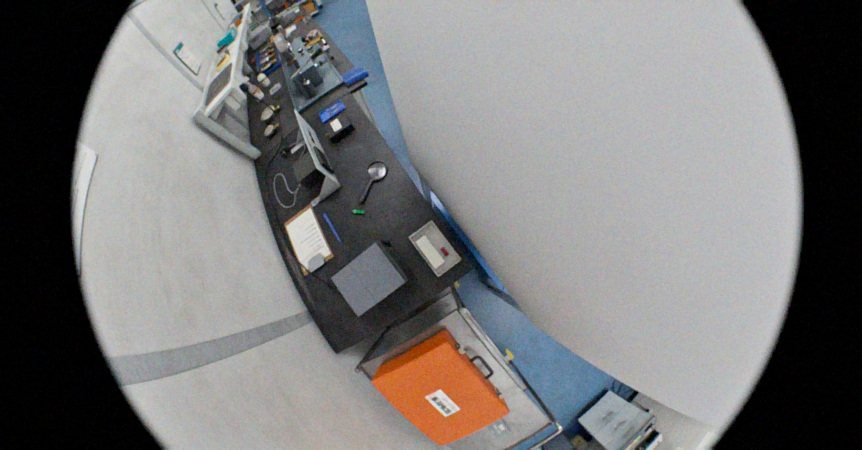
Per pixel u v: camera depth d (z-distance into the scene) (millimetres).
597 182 130
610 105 85
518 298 650
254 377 260
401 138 1778
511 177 248
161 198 215
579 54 81
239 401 169
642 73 55
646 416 460
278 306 531
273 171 807
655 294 107
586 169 134
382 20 233
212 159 499
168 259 194
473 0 107
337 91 906
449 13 137
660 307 102
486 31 125
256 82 990
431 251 695
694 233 60
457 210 648
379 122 1824
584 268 205
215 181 489
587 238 175
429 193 1261
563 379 1244
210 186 453
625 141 89
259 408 200
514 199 276
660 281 98
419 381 498
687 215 63
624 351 180
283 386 319
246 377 239
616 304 170
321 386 438
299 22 1185
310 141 682
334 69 925
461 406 471
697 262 60
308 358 489
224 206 500
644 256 111
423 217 751
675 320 84
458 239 1572
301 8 1296
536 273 363
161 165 226
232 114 731
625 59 59
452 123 294
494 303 1453
